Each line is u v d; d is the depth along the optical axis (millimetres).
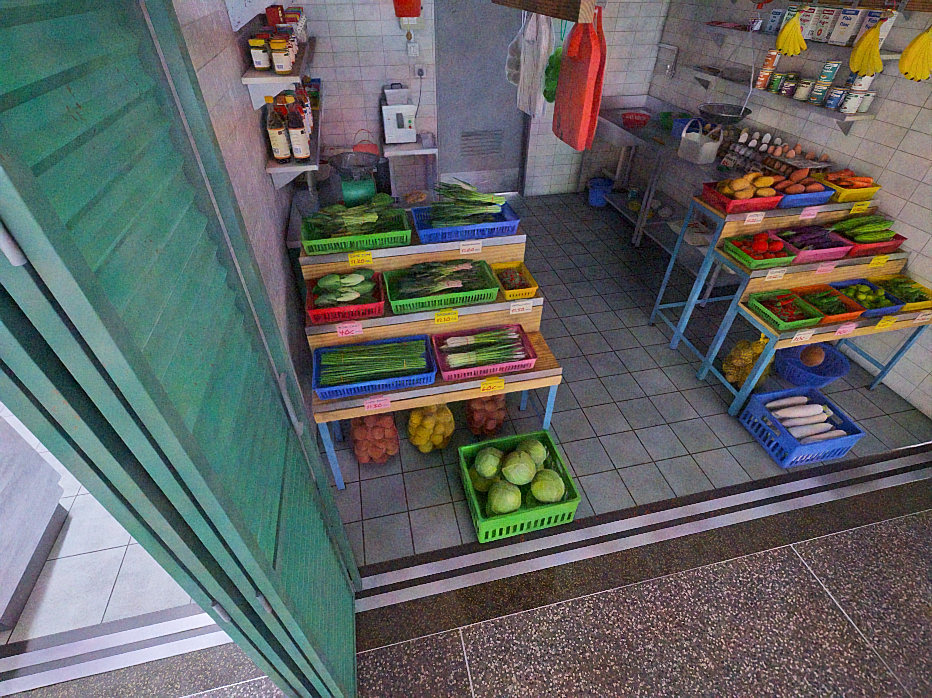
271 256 1821
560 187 4695
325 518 1301
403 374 1746
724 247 2306
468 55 3840
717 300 3019
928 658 1563
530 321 2005
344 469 2132
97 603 1680
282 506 879
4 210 321
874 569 1793
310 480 1165
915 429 2341
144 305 493
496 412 2182
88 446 476
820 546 1863
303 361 2206
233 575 705
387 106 3628
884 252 2295
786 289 2224
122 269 460
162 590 1716
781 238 2312
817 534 1903
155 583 1735
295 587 928
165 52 578
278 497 887
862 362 2697
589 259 3678
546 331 2949
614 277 3467
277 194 2147
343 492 2040
